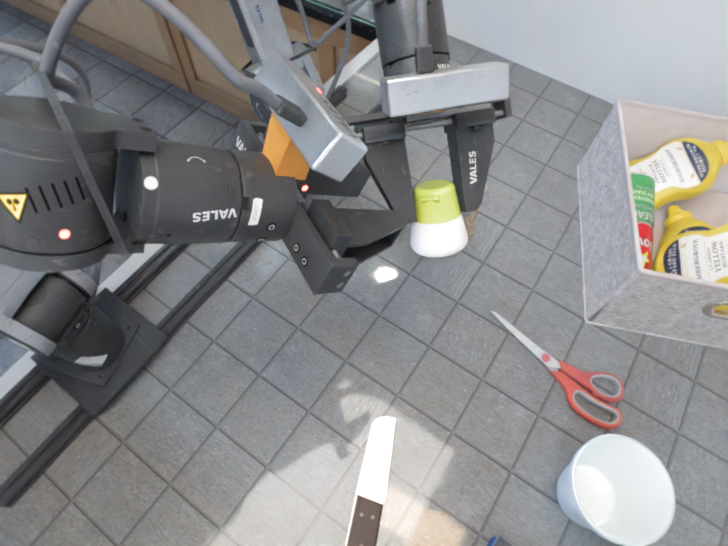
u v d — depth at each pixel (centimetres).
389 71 37.6
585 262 69.6
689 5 70.7
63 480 53.9
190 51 180.1
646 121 70.1
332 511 53.0
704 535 52.0
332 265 26.3
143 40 193.0
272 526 52.1
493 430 58.0
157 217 23.4
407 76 32.0
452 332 64.7
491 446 57.0
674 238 63.1
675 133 70.8
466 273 69.5
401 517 52.8
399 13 35.6
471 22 94.9
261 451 56.2
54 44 20.8
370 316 65.7
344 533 51.9
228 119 192.8
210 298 66.6
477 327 65.1
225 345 63.0
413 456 56.3
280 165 27.2
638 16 76.2
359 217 31.5
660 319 60.9
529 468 55.7
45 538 50.7
